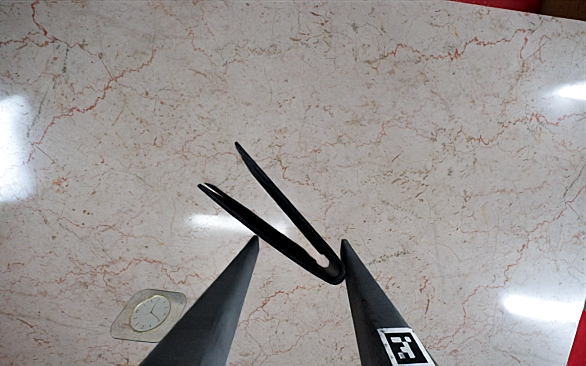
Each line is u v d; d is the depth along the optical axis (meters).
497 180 0.526
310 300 0.547
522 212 0.538
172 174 0.498
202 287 0.533
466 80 0.495
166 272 0.525
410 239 0.536
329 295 0.547
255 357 0.560
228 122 0.488
